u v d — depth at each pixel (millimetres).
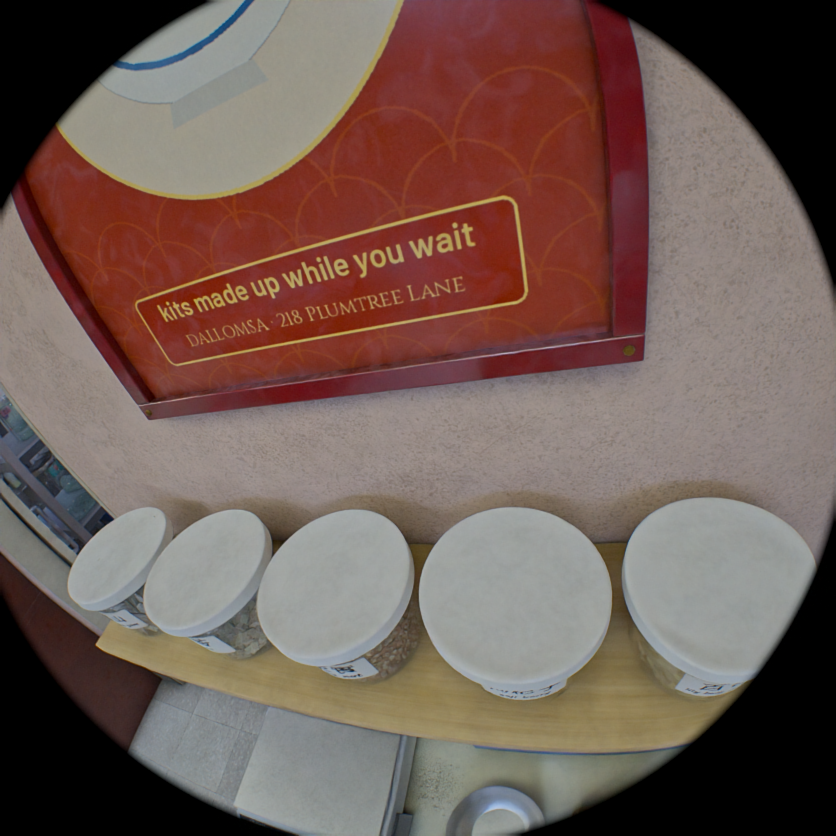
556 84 184
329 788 592
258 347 332
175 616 345
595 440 328
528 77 185
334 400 361
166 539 448
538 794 575
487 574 303
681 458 321
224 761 1417
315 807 566
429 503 425
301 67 201
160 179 256
